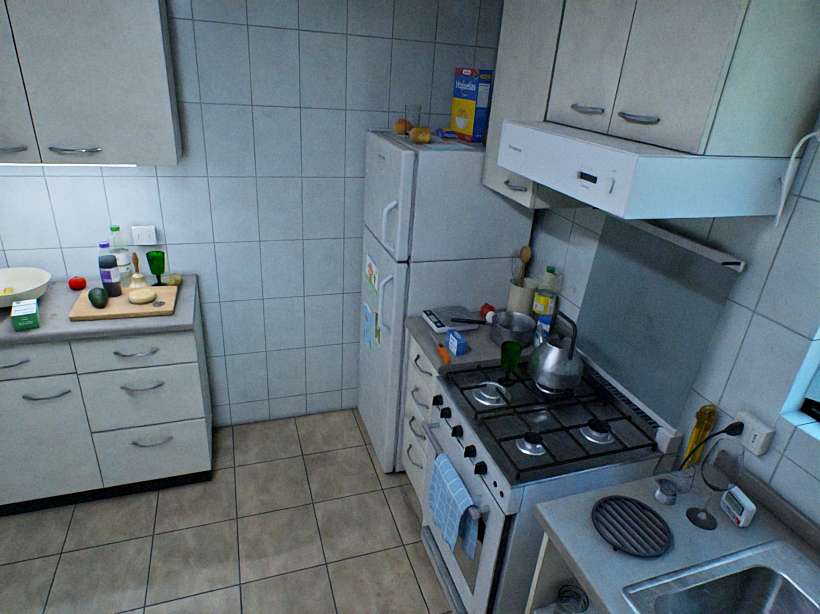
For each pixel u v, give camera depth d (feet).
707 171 3.737
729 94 3.512
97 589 6.438
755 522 4.277
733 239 4.593
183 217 7.650
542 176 4.572
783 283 4.205
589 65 4.616
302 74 7.366
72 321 6.438
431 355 6.371
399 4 7.392
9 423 6.547
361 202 8.439
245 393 9.222
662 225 5.332
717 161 3.728
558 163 4.339
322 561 7.023
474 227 7.025
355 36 7.381
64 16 5.442
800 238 4.053
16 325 6.114
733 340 4.670
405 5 7.423
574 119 4.869
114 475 7.334
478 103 7.109
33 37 5.431
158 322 6.580
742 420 4.522
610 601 3.538
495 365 6.420
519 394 5.956
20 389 6.416
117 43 5.682
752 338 4.495
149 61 5.845
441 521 5.606
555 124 5.056
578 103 4.797
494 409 5.489
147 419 7.138
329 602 6.506
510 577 5.198
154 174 7.287
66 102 5.755
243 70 7.107
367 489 8.251
